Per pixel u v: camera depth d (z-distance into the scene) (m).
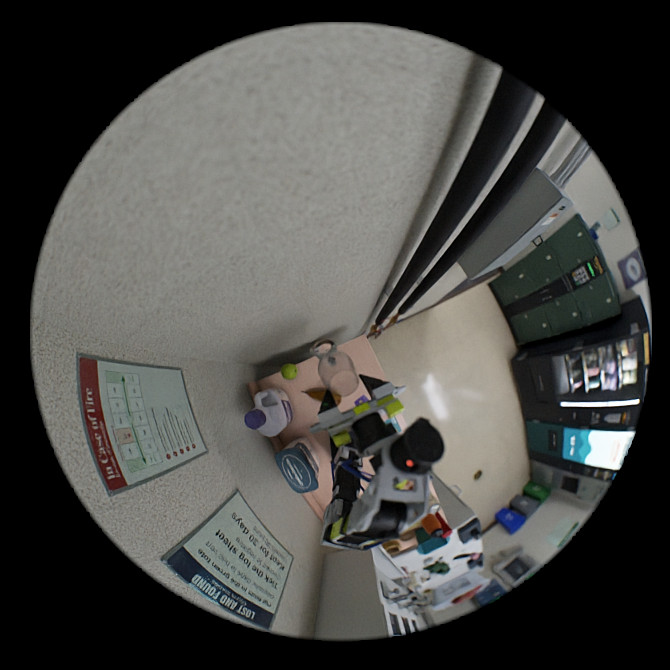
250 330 0.446
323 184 0.163
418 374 1.589
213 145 0.069
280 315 0.450
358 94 0.063
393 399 0.304
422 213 0.276
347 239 0.283
